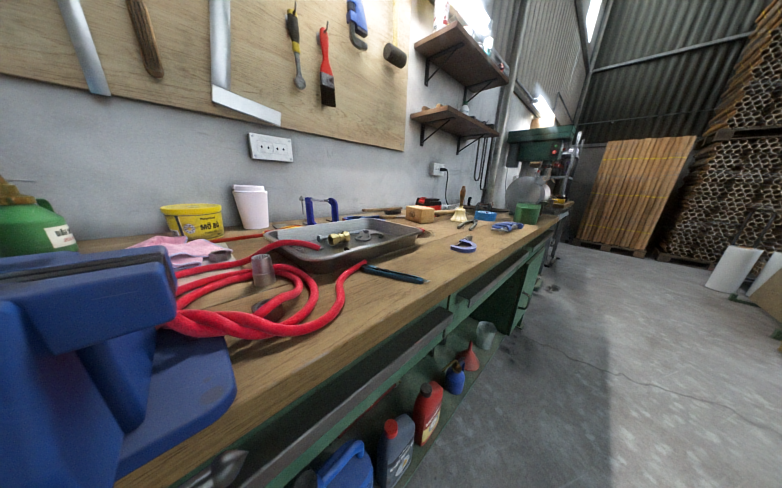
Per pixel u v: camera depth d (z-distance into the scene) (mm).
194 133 566
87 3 407
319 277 360
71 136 441
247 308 269
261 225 656
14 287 75
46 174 432
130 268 94
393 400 810
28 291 73
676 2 3300
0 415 64
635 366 1258
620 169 3290
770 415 1012
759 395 1112
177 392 150
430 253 509
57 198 447
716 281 2305
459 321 547
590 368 1228
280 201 762
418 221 860
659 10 3434
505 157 2211
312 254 460
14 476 64
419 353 422
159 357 177
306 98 719
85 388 90
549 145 1856
